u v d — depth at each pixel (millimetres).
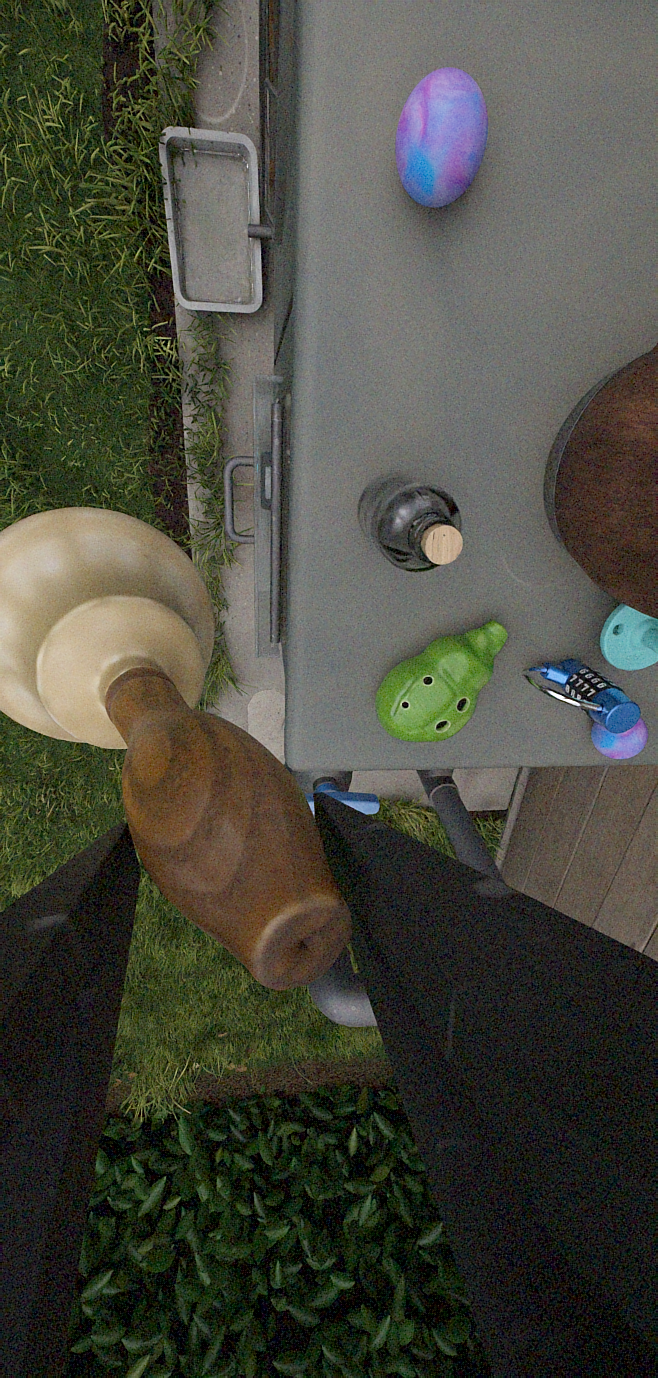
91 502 928
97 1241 1684
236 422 882
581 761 408
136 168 690
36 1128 55
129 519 172
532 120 225
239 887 60
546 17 211
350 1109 1986
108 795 1179
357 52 209
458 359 264
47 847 1278
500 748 391
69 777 1189
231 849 62
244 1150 1906
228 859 62
